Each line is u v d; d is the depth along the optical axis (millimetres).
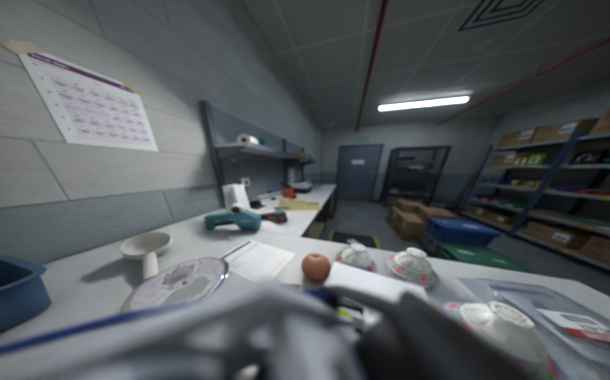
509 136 2178
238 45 912
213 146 790
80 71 407
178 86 634
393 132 3331
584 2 897
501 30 1081
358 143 3625
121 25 466
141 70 521
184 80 653
